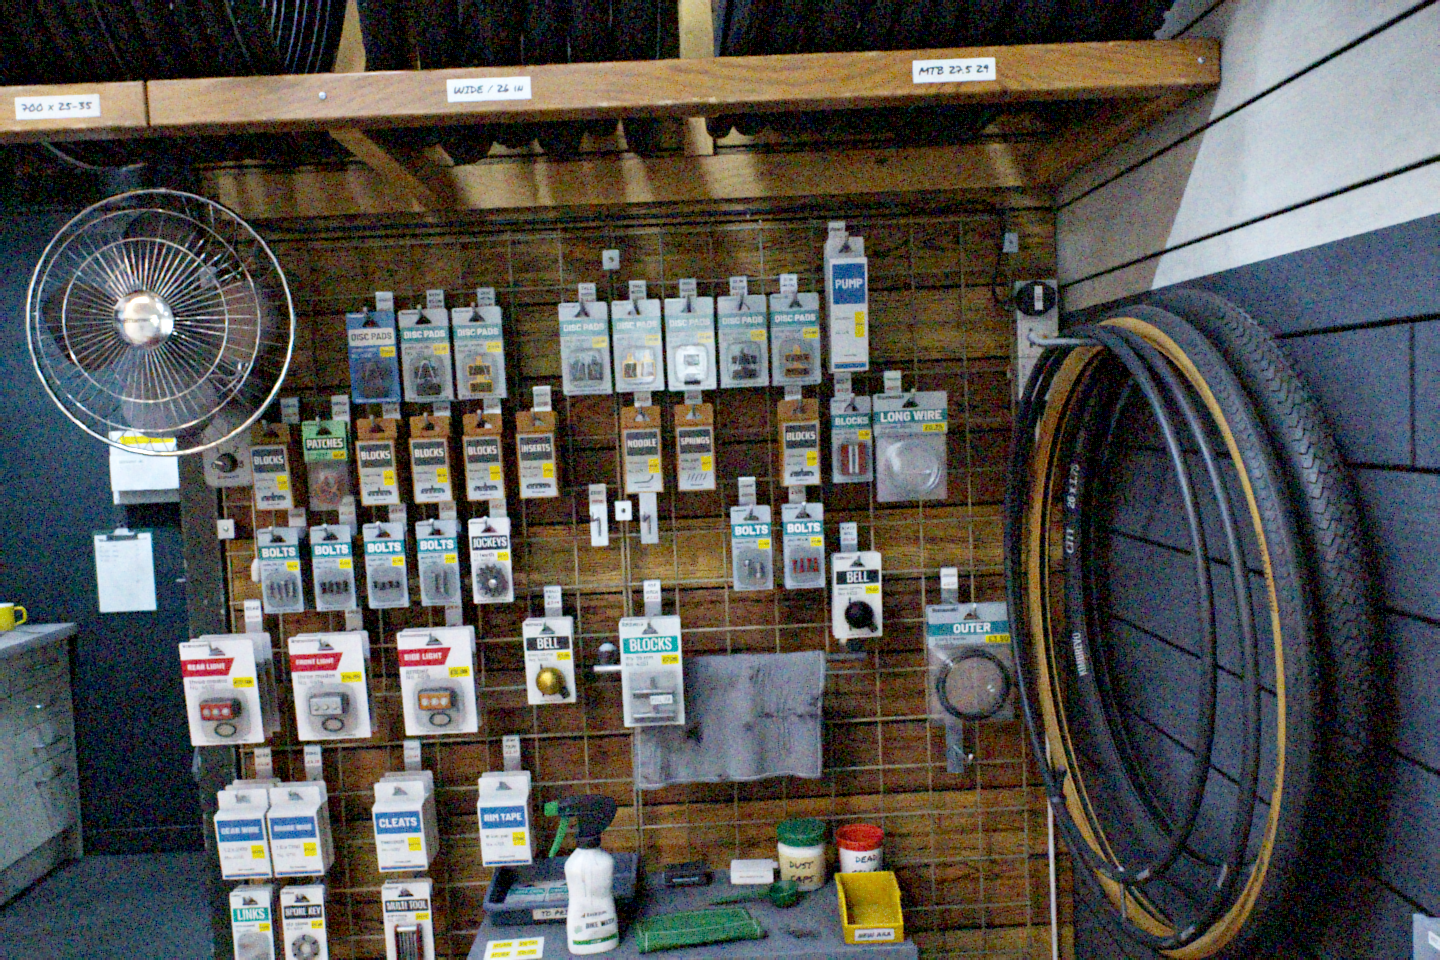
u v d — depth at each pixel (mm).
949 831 1720
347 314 1539
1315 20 967
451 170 1640
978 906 1687
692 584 1691
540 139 1294
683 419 1557
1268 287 1066
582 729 1701
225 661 1516
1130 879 1081
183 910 3702
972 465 1688
